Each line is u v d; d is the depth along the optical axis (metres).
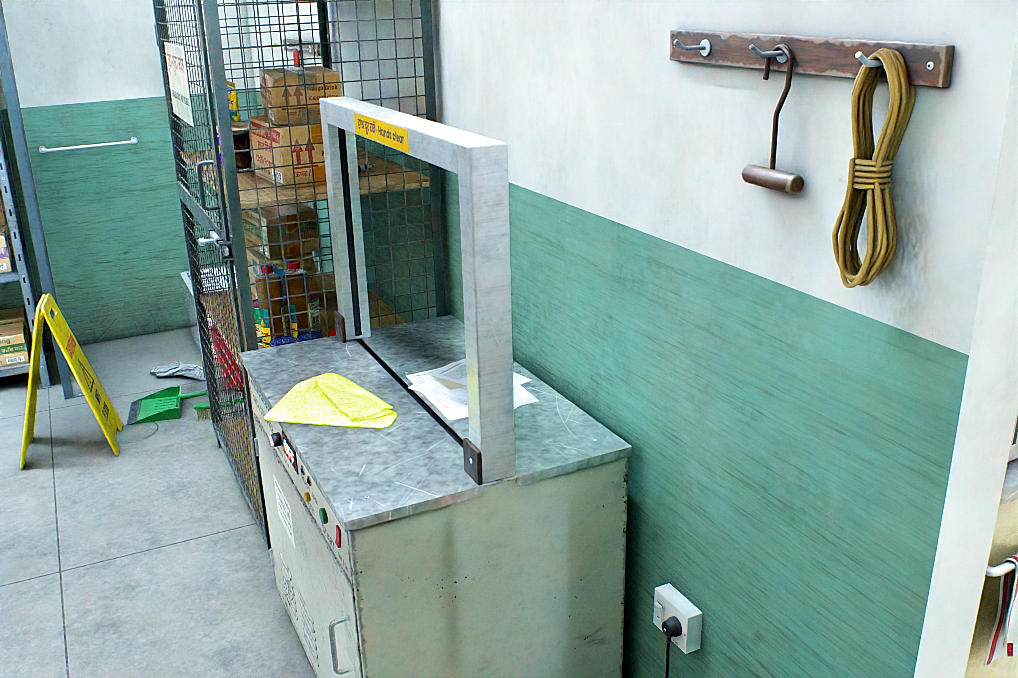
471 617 1.821
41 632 2.558
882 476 1.319
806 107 1.327
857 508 1.376
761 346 1.512
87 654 2.469
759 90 1.408
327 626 2.005
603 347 1.978
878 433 1.312
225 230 2.413
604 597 1.965
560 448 1.853
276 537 2.450
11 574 2.824
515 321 2.357
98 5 4.281
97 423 3.837
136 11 4.360
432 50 2.474
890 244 1.197
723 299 1.580
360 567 1.671
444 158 1.614
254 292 3.253
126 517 3.132
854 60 1.211
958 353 1.164
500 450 1.722
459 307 2.687
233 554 2.912
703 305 1.634
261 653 2.467
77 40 4.287
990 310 1.142
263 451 2.383
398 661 1.775
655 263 1.746
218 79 2.259
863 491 1.359
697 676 1.866
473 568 1.785
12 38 4.165
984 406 1.198
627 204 1.797
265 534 2.747
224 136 2.307
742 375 1.570
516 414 2.006
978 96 1.073
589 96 1.851
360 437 1.920
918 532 1.275
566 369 2.150
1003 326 1.164
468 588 1.795
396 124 1.805
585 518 1.872
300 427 1.971
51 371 4.391
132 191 4.603
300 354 2.369
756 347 1.524
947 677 1.371
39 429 3.794
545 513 1.822
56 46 4.256
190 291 4.457
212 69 2.246
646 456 1.898
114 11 4.319
